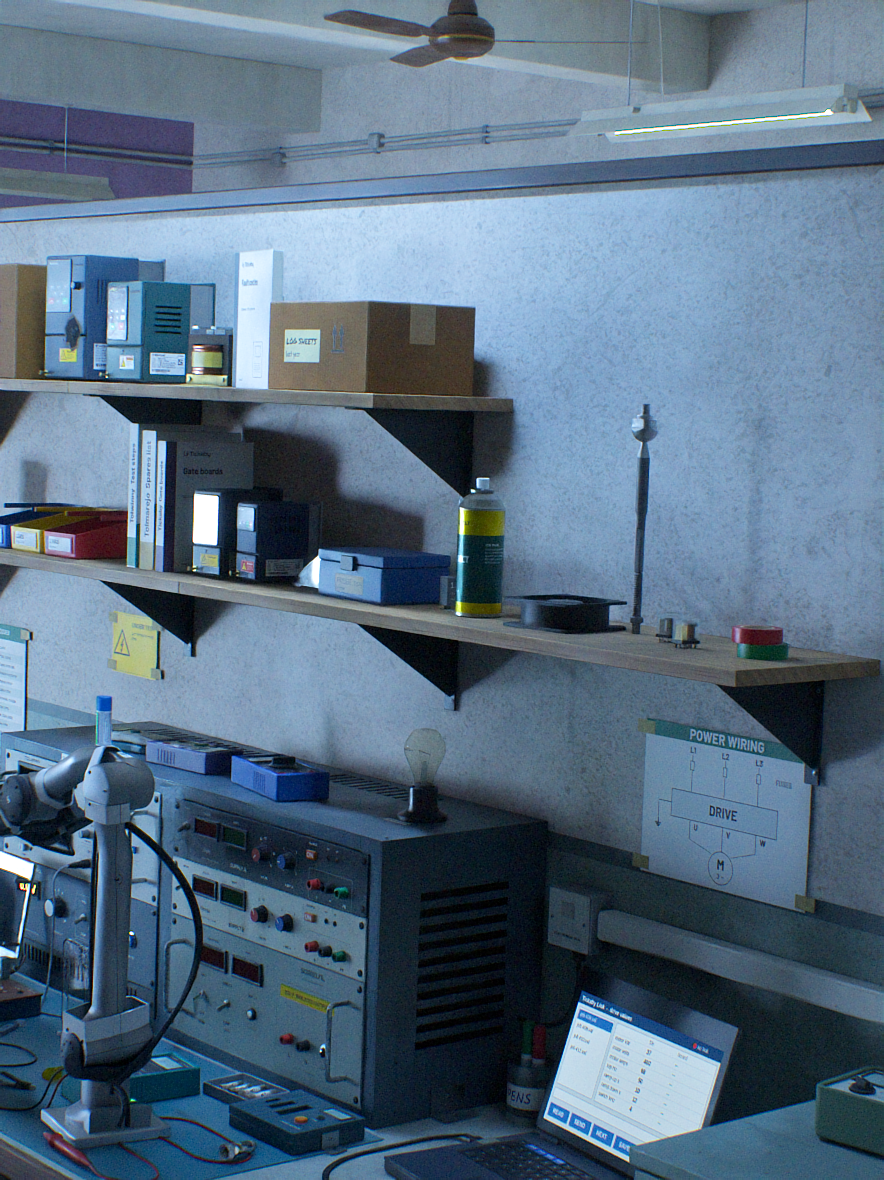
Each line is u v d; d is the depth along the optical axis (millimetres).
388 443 3544
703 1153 2468
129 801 3010
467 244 3385
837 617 2855
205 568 3602
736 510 2982
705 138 9311
